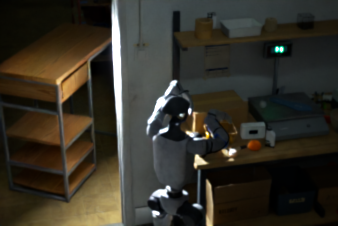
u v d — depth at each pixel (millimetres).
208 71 3813
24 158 4504
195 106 3583
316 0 3775
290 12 3769
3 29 7786
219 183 3895
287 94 3804
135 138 3904
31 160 4480
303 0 3754
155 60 3695
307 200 3762
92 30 4839
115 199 4487
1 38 7493
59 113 4114
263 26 3687
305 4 3769
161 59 3702
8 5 8692
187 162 3042
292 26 3690
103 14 6440
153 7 3543
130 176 4007
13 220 4259
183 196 3200
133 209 4149
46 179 4601
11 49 7165
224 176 3881
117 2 3468
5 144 4401
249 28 3501
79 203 4441
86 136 5324
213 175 3855
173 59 3675
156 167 3142
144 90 3768
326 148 3424
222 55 3787
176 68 3704
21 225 4209
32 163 4443
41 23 8001
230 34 3487
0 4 8733
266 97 3765
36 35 7594
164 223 3387
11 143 5210
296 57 3923
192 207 3196
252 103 3691
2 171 4818
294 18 3794
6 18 8177
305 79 4014
